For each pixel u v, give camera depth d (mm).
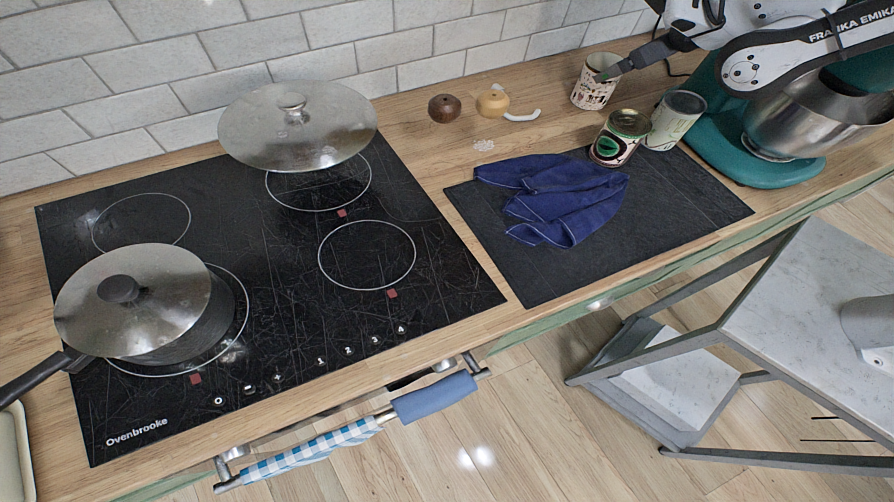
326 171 773
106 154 732
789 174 790
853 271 768
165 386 575
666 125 779
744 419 1454
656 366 1285
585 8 893
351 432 723
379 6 697
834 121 646
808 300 733
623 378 1263
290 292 653
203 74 678
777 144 732
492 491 1310
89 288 528
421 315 645
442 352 624
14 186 711
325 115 612
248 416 567
